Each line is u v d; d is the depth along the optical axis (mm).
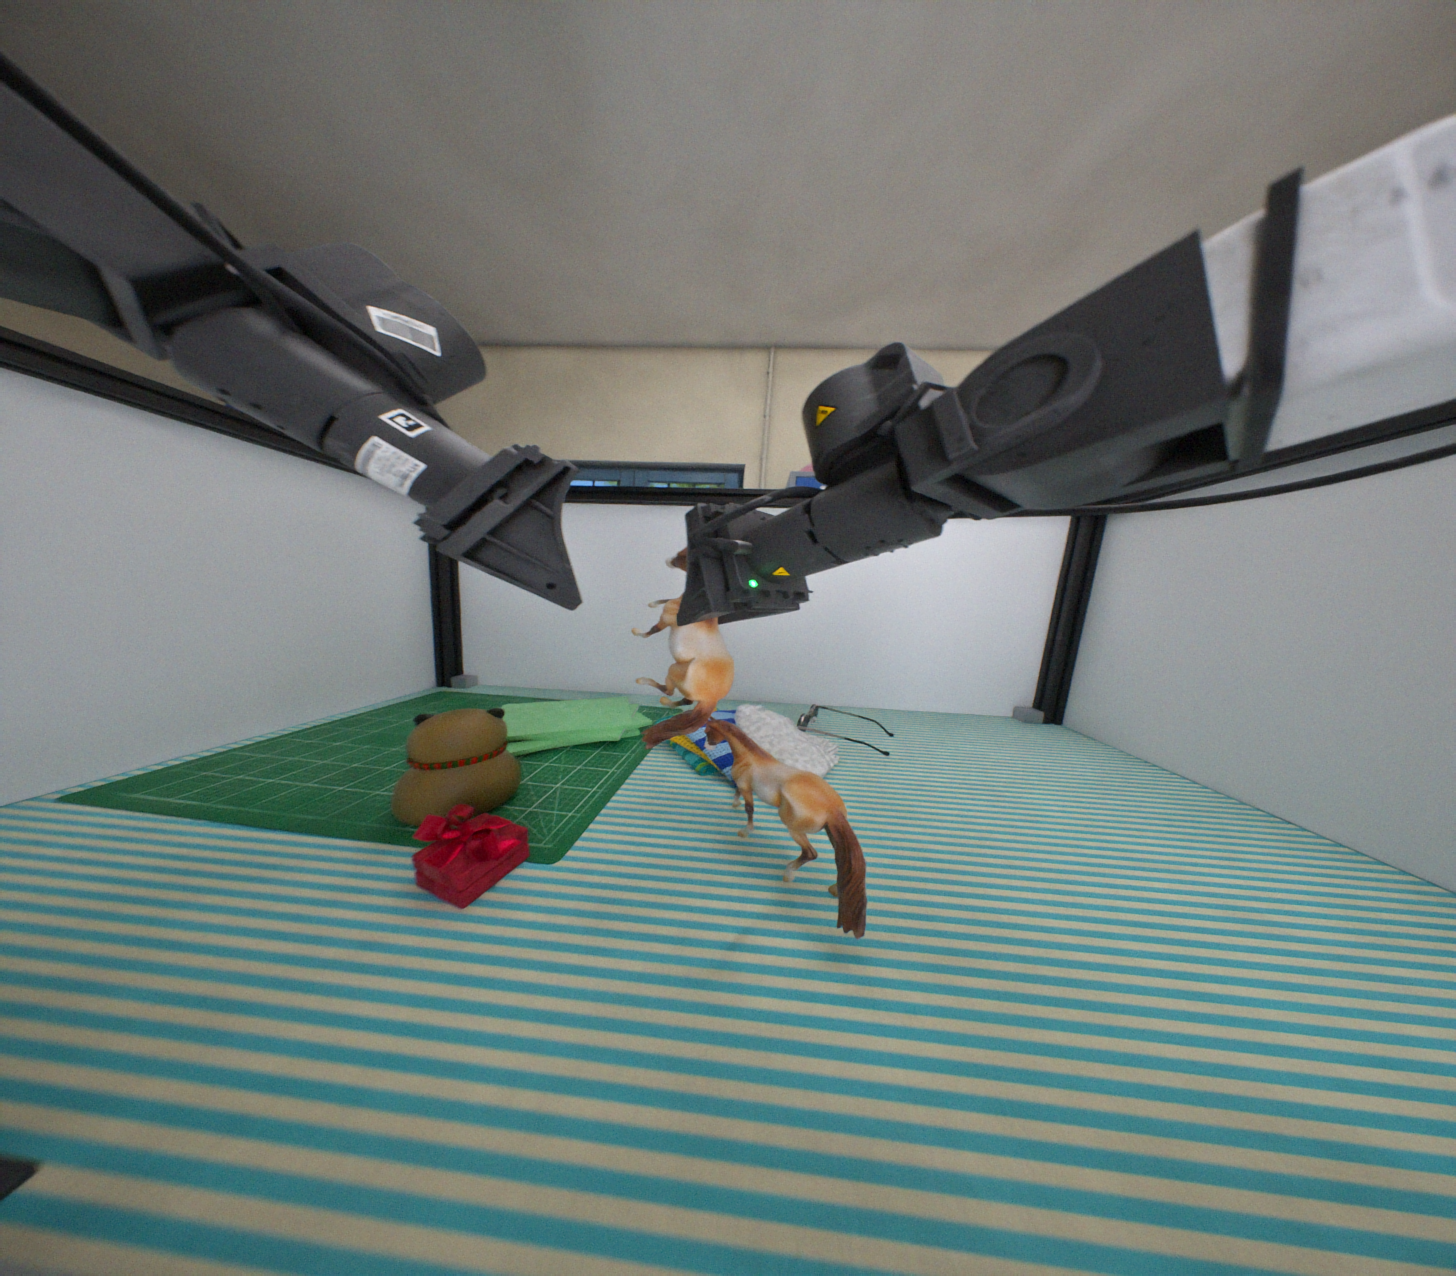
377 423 168
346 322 165
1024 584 761
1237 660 490
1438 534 351
